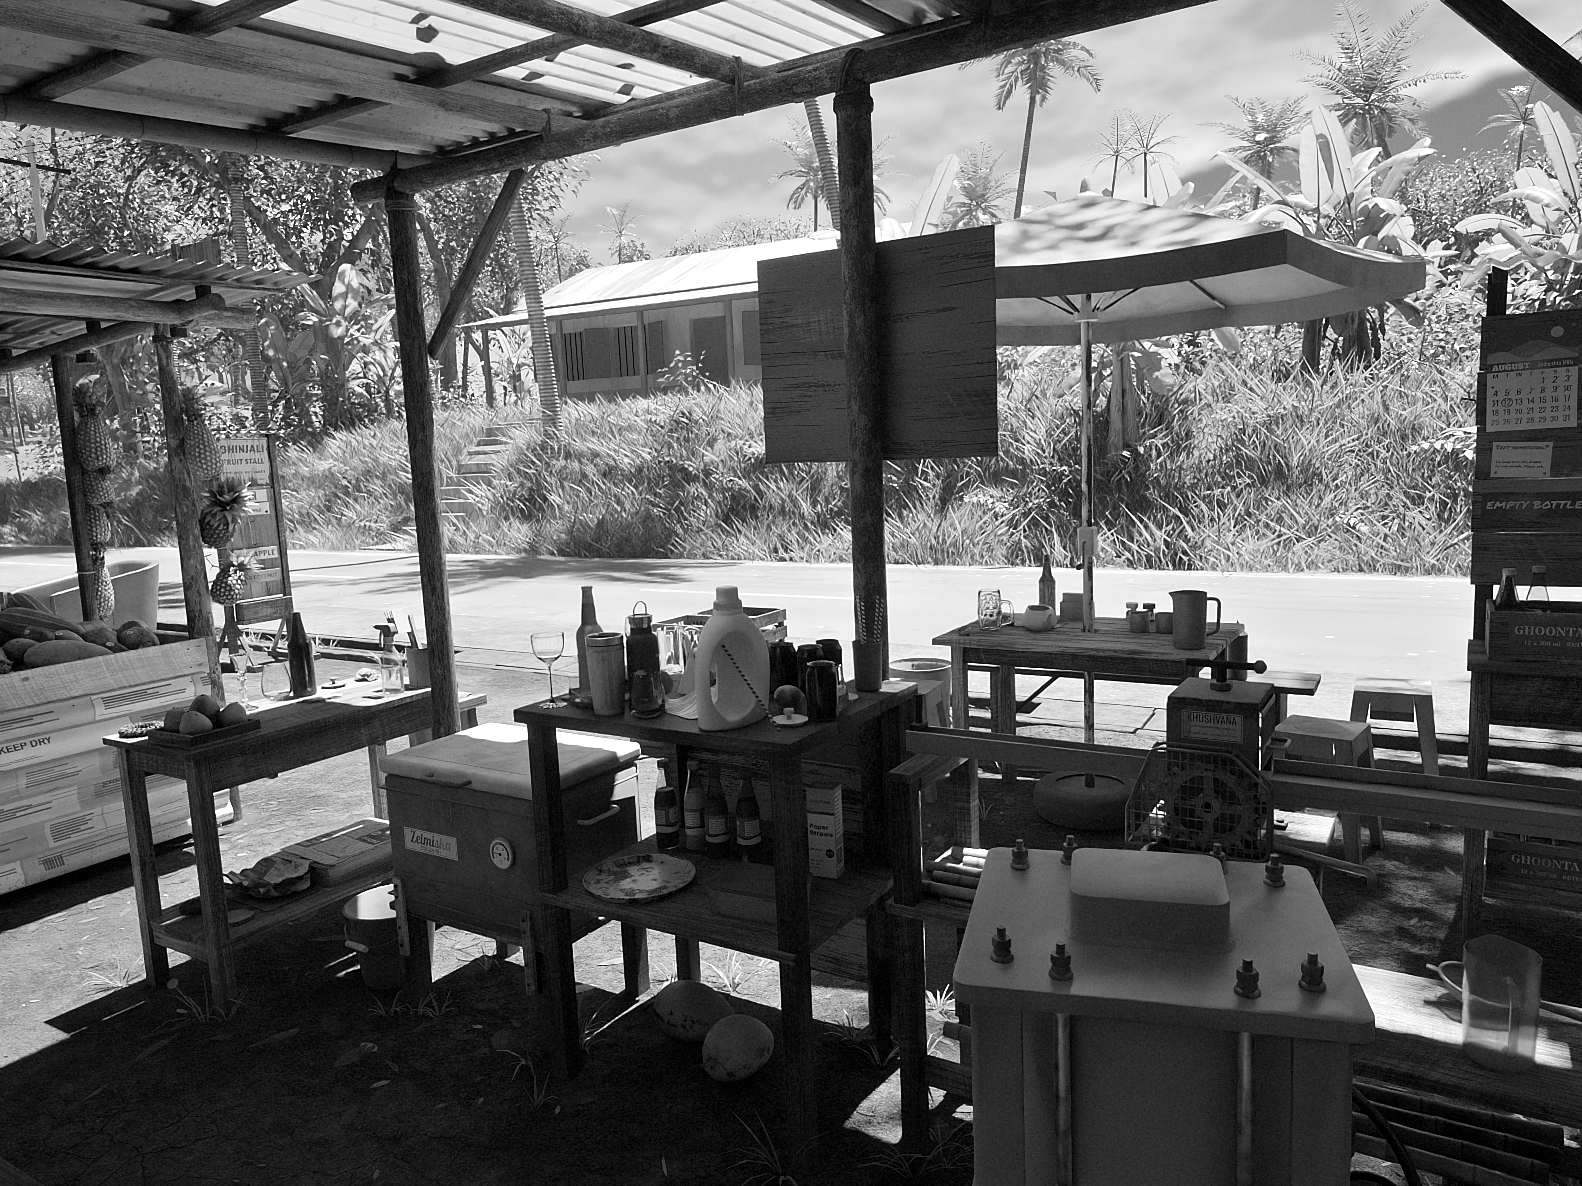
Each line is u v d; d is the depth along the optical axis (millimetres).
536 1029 2806
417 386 3284
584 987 3009
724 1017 2669
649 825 4290
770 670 2464
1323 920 1363
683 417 17716
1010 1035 1257
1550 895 2963
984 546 12494
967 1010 2454
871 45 2598
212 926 2921
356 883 3313
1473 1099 1661
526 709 2455
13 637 4392
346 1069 2663
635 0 2219
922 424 2505
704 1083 2534
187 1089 2610
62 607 8168
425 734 3816
